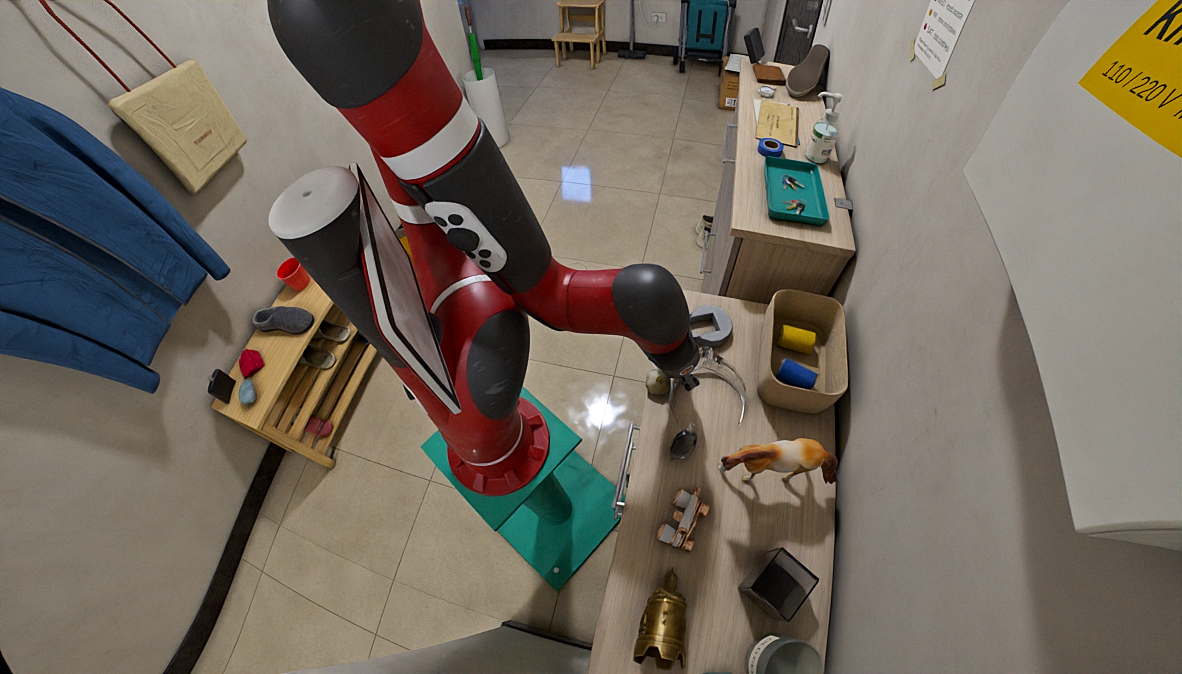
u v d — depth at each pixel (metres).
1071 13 0.198
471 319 0.505
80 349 0.701
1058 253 0.210
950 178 0.479
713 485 0.696
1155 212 0.148
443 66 0.281
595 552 1.369
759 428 0.748
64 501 0.751
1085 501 0.162
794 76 1.088
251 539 1.342
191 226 1.010
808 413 0.751
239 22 0.965
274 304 1.400
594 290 0.508
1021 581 0.255
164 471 0.989
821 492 0.680
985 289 0.393
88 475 0.788
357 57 0.222
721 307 0.895
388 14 0.219
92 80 0.699
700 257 2.074
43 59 0.640
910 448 0.499
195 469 1.111
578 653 1.035
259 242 1.301
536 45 3.530
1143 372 0.145
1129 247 0.159
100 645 0.838
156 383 0.885
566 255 2.099
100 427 0.806
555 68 3.298
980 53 0.395
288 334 1.322
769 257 0.863
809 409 0.733
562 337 1.838
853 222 0.836
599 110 2.870
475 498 0.748
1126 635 0.178
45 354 0.654
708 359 0.828
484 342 0.503
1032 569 0.248
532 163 2.534
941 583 0.361
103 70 0.711
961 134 0.451
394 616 1.238
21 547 0.703
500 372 0.514
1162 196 0.146
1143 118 0.157
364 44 0.219
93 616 0.820
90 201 0.693
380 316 0.284
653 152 2.566
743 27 3.036
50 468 0.725
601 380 1.722
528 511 1.433
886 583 0.467
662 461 0.721
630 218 2.235
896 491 0.508
